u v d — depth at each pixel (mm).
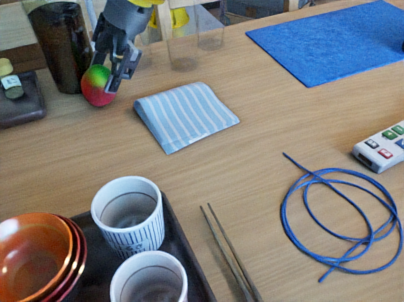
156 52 844
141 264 377
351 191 525
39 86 725
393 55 782
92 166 584
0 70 666
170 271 382
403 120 633
